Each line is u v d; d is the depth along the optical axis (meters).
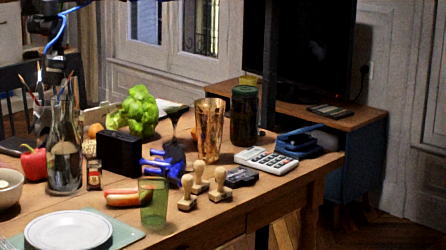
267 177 1.944
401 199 3.570
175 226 1.679
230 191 1.815
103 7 5.035
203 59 4.490
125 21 4.962
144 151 2.133
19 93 5.247
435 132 3.423
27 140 2.165
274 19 2.323
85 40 5.072
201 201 1.806
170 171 1.882
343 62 3.385
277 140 2.105
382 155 3.570
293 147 2.060
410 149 3.501
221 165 2.027
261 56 3.821
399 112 3.513
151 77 4.827
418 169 3.496
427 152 3.432
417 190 3.523
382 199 3.667
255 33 3.826
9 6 4.951
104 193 1.766
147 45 4.855
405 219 3.579
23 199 1.824
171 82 4.696
